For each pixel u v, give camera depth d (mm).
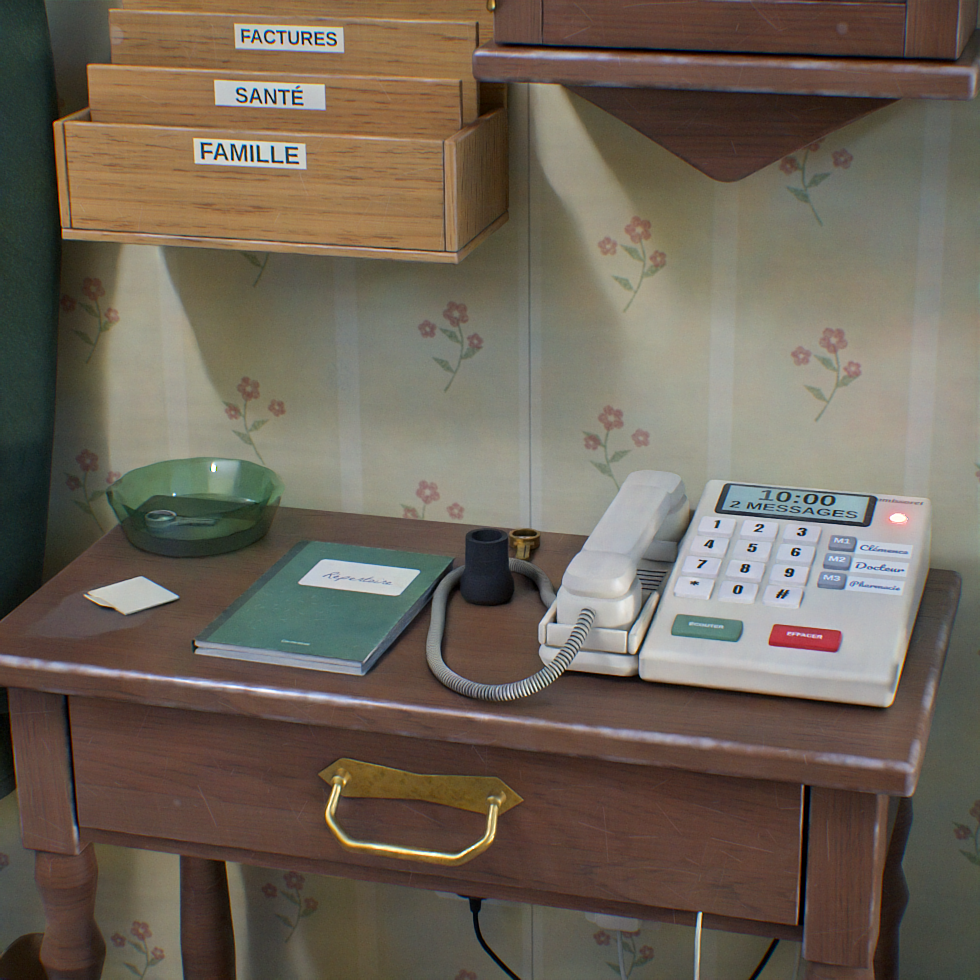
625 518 1386
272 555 1511
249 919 1759
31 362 1577
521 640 1377
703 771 1255
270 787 1360
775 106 1320
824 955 1295
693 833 1290
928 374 1457
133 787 1389
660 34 1294
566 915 1676
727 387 1499
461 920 1704
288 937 1754
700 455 1521
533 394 1540
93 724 1381
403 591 1425
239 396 1603
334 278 1551
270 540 1537
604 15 1299
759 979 1648
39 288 1561
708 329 1489
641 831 1299
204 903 1672
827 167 1430
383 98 1408
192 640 1382
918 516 1421
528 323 1523
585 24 1304
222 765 1365
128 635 1390
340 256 1412
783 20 1272
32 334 1572
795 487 1462
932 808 1562
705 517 1429
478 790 1318
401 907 1715
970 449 1467
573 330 1515
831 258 1449
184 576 1478
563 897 1336
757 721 1269
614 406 1526
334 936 1742
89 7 1533
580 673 1331
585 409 1533
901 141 1411
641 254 1484
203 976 1692
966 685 1524
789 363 1481
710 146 1339
